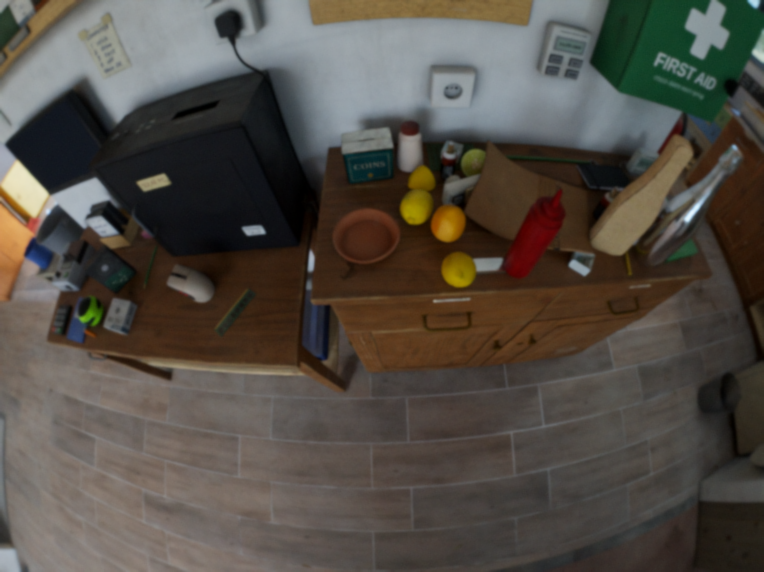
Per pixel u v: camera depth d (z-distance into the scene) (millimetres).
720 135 1299
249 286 716
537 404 1214
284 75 538
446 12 420
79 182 598
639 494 930
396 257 567
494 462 1113
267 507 1045
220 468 1121
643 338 1302
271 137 554
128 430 1174
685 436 1014
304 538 981
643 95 413
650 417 1105
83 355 1369
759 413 757
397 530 998
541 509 987
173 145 438
